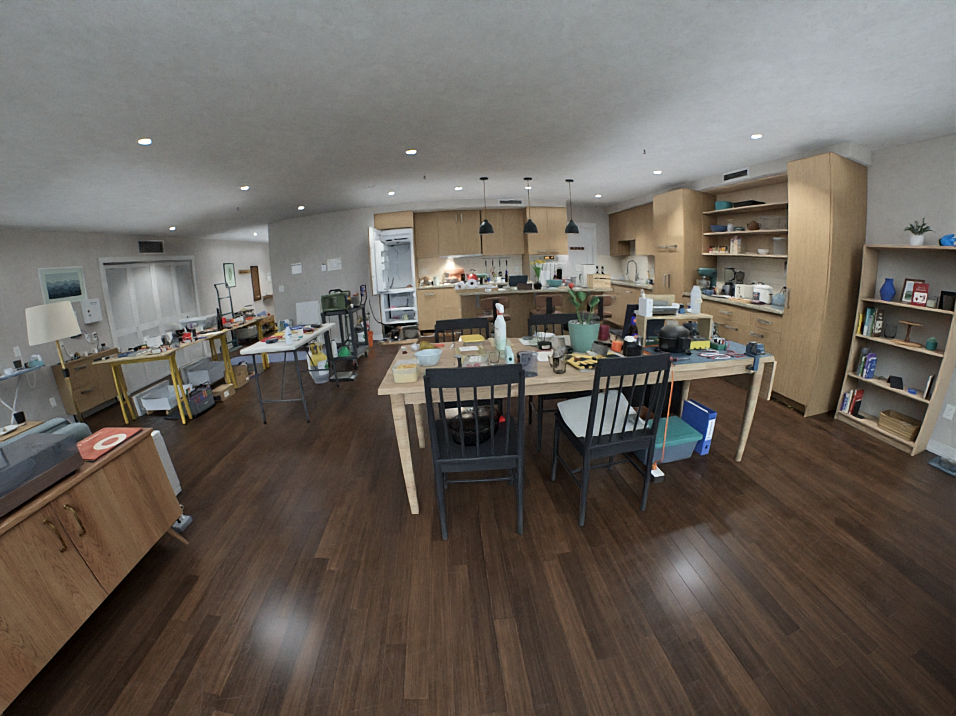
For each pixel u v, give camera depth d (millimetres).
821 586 915
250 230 6044
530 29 1231
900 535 972
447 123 2465
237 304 7156
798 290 2352
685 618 993
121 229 3313
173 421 2922
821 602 850
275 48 1130
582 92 1890
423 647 1008
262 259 8337
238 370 4004
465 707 782
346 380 4111
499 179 4546
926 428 1420
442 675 897
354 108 1981
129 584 1025
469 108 2194
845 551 1025
